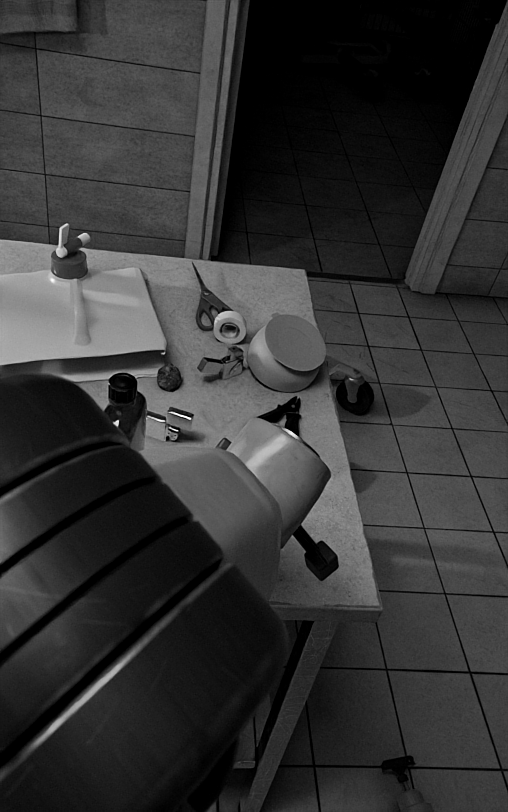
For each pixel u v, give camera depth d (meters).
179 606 0.157
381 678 1.645
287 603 0.834
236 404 1.075
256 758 1.255
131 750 0.137
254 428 0.550
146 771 0.136
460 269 2.854
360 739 1.538
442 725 1.588
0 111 2.343
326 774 1.477
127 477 0.176
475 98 2.446
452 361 2.591
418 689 1.639
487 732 1.593
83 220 2.615
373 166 3.771
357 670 1.650
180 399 1.066
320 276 2.895
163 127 2.400
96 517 0.160
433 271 2.838
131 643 0.152
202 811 0.189
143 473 0.185
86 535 0.156
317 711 1.567
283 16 5.553
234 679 0.152
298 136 3.927
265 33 5.183
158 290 1.269
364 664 1.663
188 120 2.388
